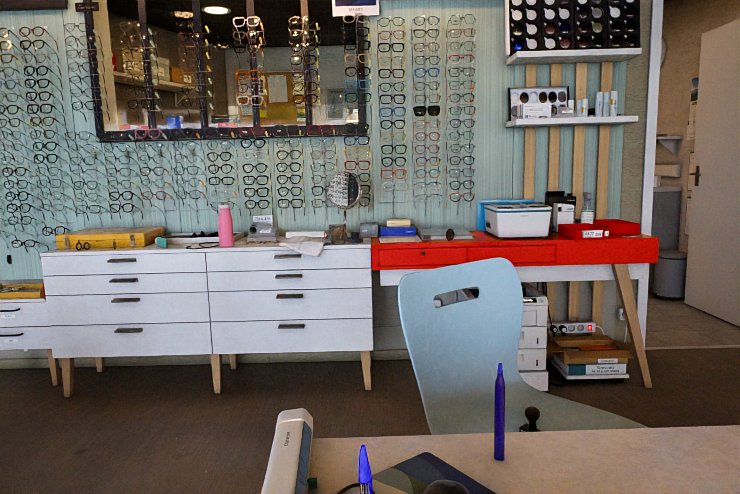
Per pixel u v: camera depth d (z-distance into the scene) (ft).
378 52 9.322
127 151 9.538
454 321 4.379
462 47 9.305
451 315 4.363
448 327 4.330
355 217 9.755
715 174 12.296
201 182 9.669
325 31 17.498
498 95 9.424
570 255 8.384
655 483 2.118
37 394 9.095
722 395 8.369
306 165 9.617
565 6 8.894
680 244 14.670
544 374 8.489
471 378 4.444
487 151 9.570
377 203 9.715
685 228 14.362
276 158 9.601
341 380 9.349
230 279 8.510
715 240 12.355
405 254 8.394
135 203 9.730
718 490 2.063
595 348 9.183
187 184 9.675
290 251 8.439
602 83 9.321
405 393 8.748
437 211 9.733
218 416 8.108
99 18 9.545
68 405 8.631
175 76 16.068
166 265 8.480
